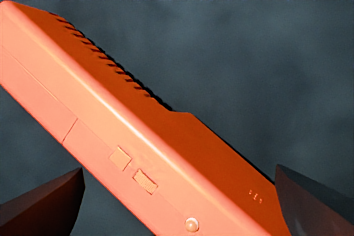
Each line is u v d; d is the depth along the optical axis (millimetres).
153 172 135
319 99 187
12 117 206
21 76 151
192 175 132
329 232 106
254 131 195
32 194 120
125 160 137
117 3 184
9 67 153
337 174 197
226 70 188
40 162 212
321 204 108
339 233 100
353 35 178
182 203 132
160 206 135
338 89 185
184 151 141
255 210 138
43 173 214
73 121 144
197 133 170
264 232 128
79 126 143
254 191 155
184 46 187
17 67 151
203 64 188
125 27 187
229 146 199
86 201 216
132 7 184
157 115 155
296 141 194
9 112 206
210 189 131
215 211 129
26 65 150
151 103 163
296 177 130
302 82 186
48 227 121
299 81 186
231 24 182
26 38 149
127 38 188
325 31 179
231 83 189
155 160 134
